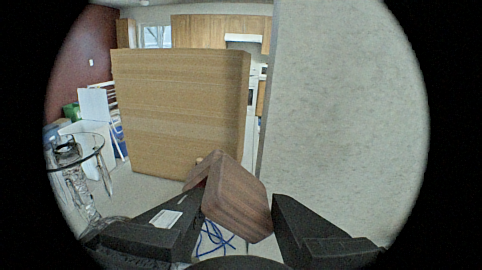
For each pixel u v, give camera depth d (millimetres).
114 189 399
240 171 156
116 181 426
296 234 87
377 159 190
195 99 356
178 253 71
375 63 153
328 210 227
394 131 175
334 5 139
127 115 401
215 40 3481
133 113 396
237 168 155
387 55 148
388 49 145
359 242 68
